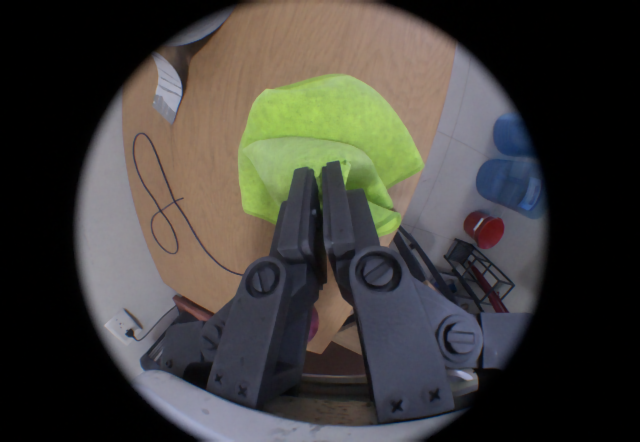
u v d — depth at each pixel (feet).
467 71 1.493
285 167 0.249
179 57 0.385
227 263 0.844
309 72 0.383
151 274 1.168
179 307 1.478
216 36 0.340
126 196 0.811
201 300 1.179
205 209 0.706
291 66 0.381
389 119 0.333
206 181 0.634
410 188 0.479
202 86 0.444
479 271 2.248
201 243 0.826
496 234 2.192
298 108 0.308
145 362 0.823
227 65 0.398
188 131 0.542
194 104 0.483
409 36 0.263
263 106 0.309
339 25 0.290
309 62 0.367
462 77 1.584
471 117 1.860
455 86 1.710
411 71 0.318
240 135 0.516
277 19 0.300
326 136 0.354
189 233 0.817
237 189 0.620
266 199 0.592
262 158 0.327
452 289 2.818
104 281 0.695
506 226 2.031
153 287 1.201
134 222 0.926
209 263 0.891
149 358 0.870
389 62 0.321
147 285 1.127
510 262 1.802
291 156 0.245
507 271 1.822
